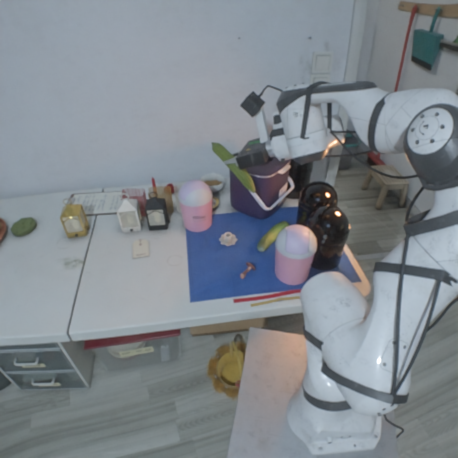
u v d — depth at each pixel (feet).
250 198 3.970
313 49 4.084
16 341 2.962
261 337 3.051
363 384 1.498
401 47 7.645
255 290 3.337
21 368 4.543
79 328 3.019
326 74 4.291
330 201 3.569
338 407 1.938
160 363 5.329
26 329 2.992
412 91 1.727
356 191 9.009
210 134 4.623
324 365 1.744
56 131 4.271
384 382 1.460
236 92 4.308
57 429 4.471
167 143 4.617
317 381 1.977
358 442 2.315
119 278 3.479
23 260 3.682
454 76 6.132
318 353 1.950
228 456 2.303
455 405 4.645
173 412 4.745
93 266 3.612
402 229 7.793
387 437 2.350
